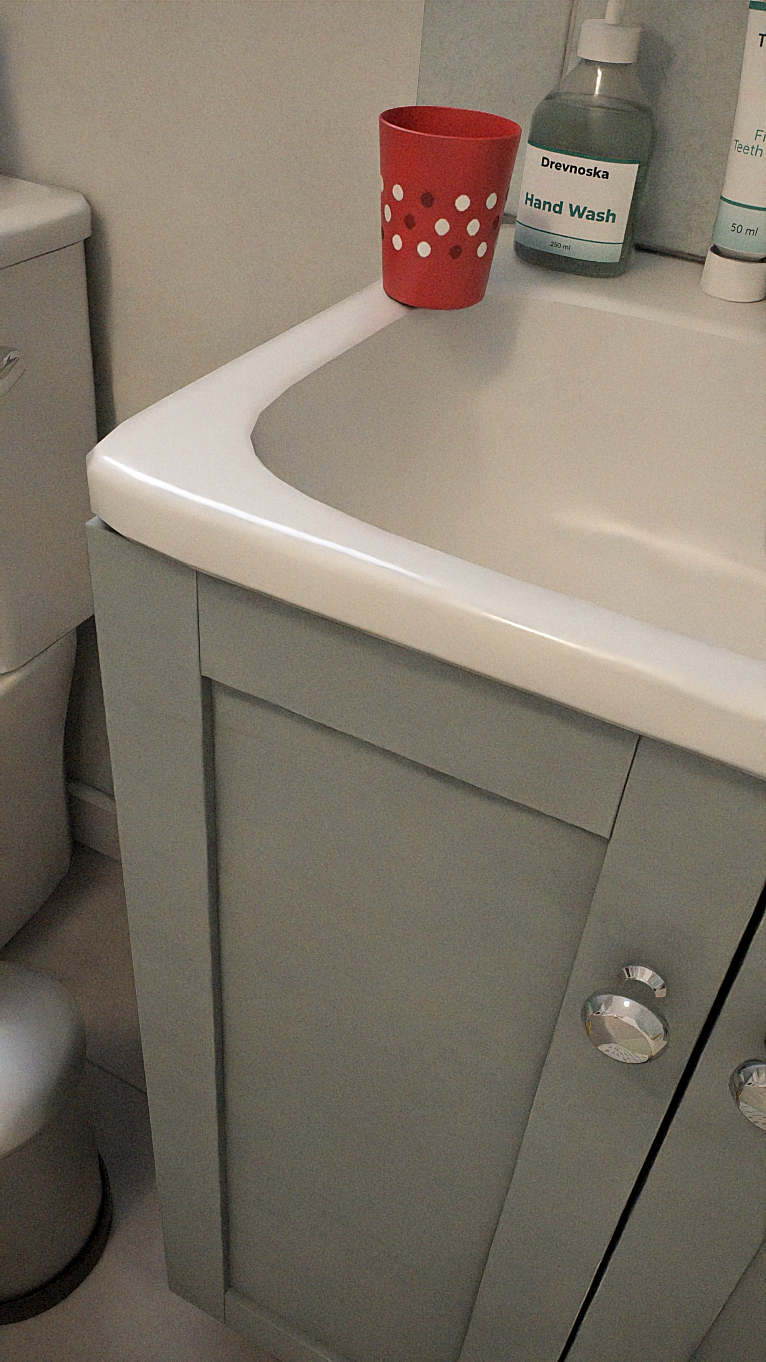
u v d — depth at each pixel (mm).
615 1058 414
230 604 427
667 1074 453
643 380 618
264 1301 818
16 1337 937
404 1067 558
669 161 657
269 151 783
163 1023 640
